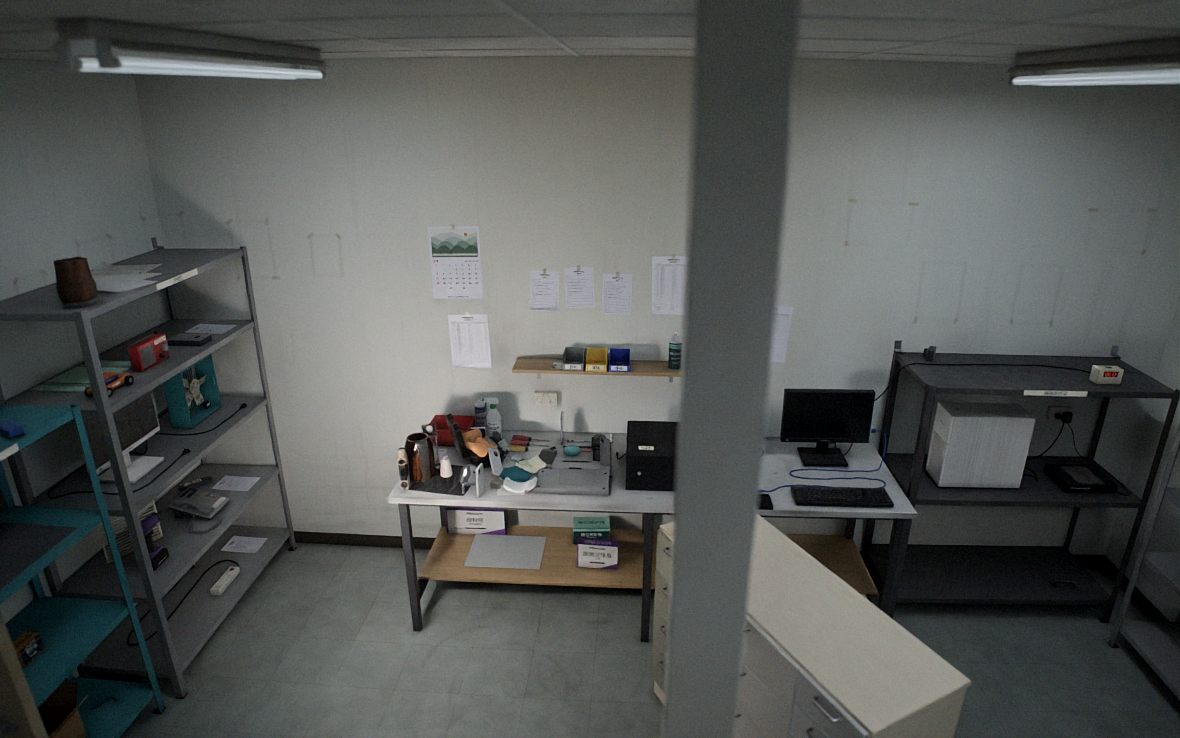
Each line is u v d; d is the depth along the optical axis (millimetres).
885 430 3780
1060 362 3520
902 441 3838
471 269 3645
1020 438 3377
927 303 3573
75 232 3070
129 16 1527
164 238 3676
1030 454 3824
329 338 3818
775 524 4056
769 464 3572
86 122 3105
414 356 3826
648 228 3525
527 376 3829
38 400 2715
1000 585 3678
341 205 3568
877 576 3812
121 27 1621
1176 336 3495
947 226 3436
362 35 2149
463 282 3669
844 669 2150
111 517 3132
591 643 3504
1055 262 3463
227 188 3568
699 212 1074
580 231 3549
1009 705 3094
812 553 3841
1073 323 3562
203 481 3825
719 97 1016
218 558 3881
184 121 3463
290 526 4155
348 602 3771
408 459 3343
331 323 3788
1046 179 3331
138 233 3487
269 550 3963
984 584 3689
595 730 3004
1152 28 1583
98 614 2784
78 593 2950
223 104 3425
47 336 2930
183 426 3495
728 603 1313
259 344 3770
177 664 3076
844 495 3241
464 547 3889
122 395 2769
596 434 3677
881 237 3474
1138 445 3762
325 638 3509
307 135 3457
